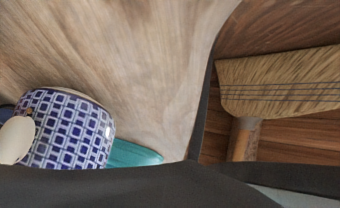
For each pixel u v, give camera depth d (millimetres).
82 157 192
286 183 224
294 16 889
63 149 190
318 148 1172
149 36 113
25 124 194
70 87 224
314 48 990
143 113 218
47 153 190
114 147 360
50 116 199
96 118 200
